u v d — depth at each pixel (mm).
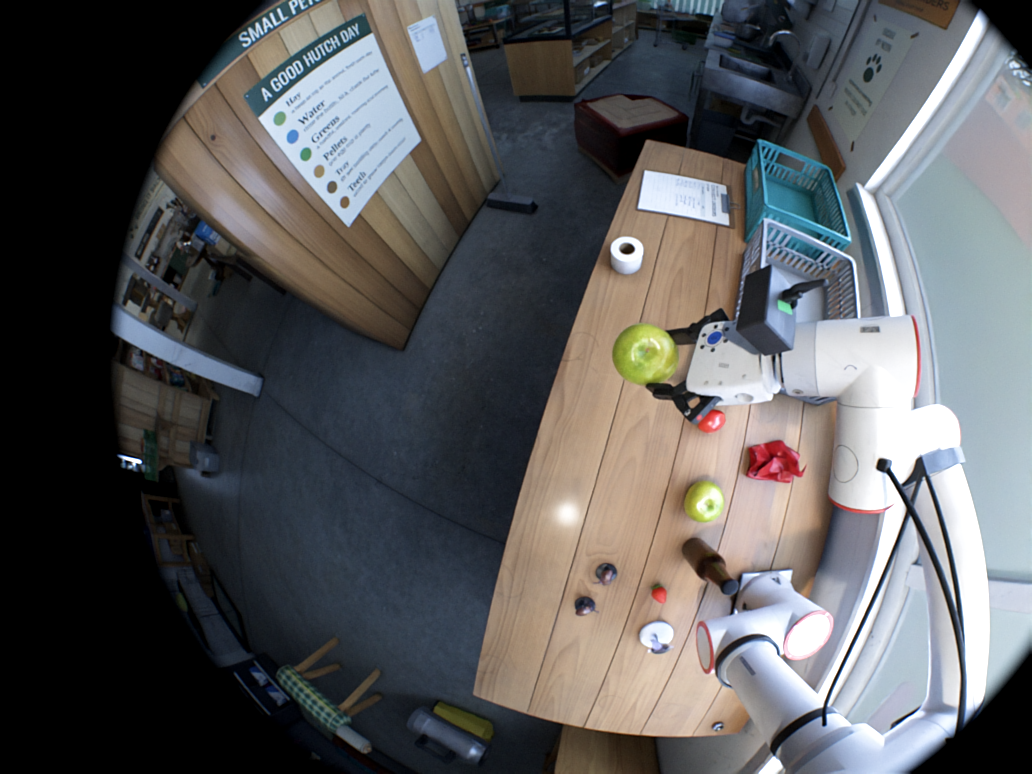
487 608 1144
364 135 764
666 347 392
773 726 142
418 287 1542
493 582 1196
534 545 592
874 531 458
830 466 651
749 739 340
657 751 605
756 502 628
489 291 1683
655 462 658
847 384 227
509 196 1784
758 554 587
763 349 245
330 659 792
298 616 871
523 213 1876
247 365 1478
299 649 728
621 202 889
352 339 1576
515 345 1582
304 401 1427
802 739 99
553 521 611
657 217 872
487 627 513
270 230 537
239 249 501
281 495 1192
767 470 614
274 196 497
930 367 477
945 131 339
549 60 1933
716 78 1239
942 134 354
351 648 891
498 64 3006
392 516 1263
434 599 1130
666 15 3541
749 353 308
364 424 1413
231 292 1754
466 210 1743
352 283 1046
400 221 1222
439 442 1410
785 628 356
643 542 601
